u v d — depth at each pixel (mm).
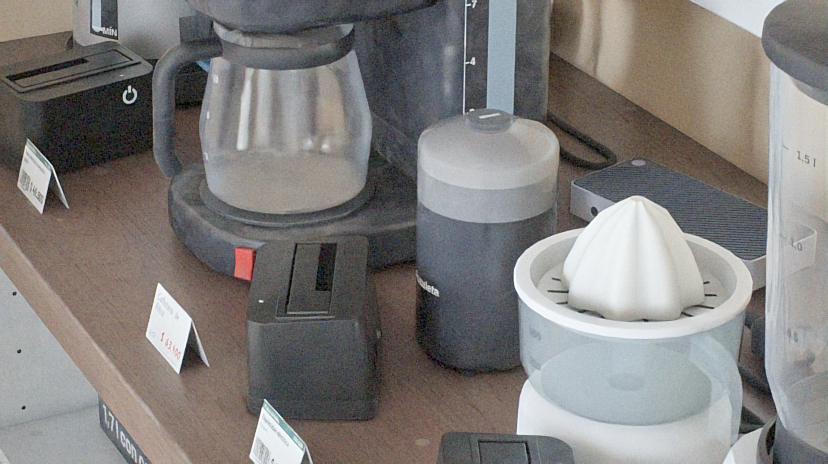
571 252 1268
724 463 1109
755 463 1092
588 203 1654
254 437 1373
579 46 1970
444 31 1539
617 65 1917
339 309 1376
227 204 1590
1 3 2012
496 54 1553
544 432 1267
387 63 1634
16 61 1973
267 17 1461
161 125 1543
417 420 1394
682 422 1256
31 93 1717
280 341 1369
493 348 1431
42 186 1677
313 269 1428
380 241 1570
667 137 1824
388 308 1535
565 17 1983
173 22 1844
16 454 2095
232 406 1408
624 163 1698
